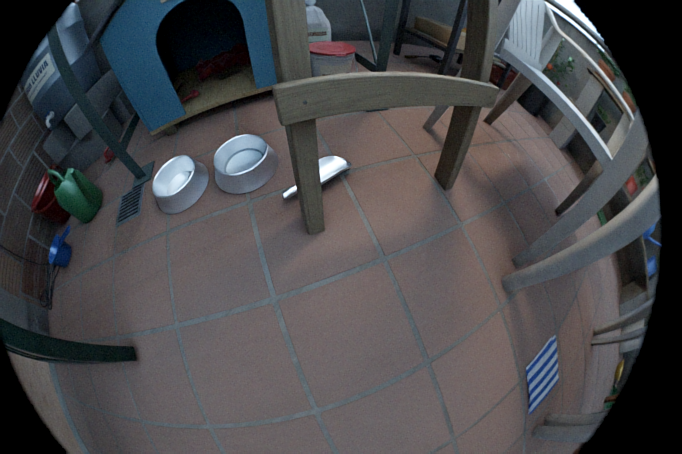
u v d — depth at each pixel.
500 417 0.259
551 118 0.884
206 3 0.546
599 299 0.330
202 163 0.590
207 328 0.390
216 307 0.411
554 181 0.618
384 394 0.336
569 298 0.375
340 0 0.836
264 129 0.651
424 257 0.463
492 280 0.432
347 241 0.480
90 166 0.658
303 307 0.418
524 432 0.197
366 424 0.306
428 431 0.283
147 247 0.467
